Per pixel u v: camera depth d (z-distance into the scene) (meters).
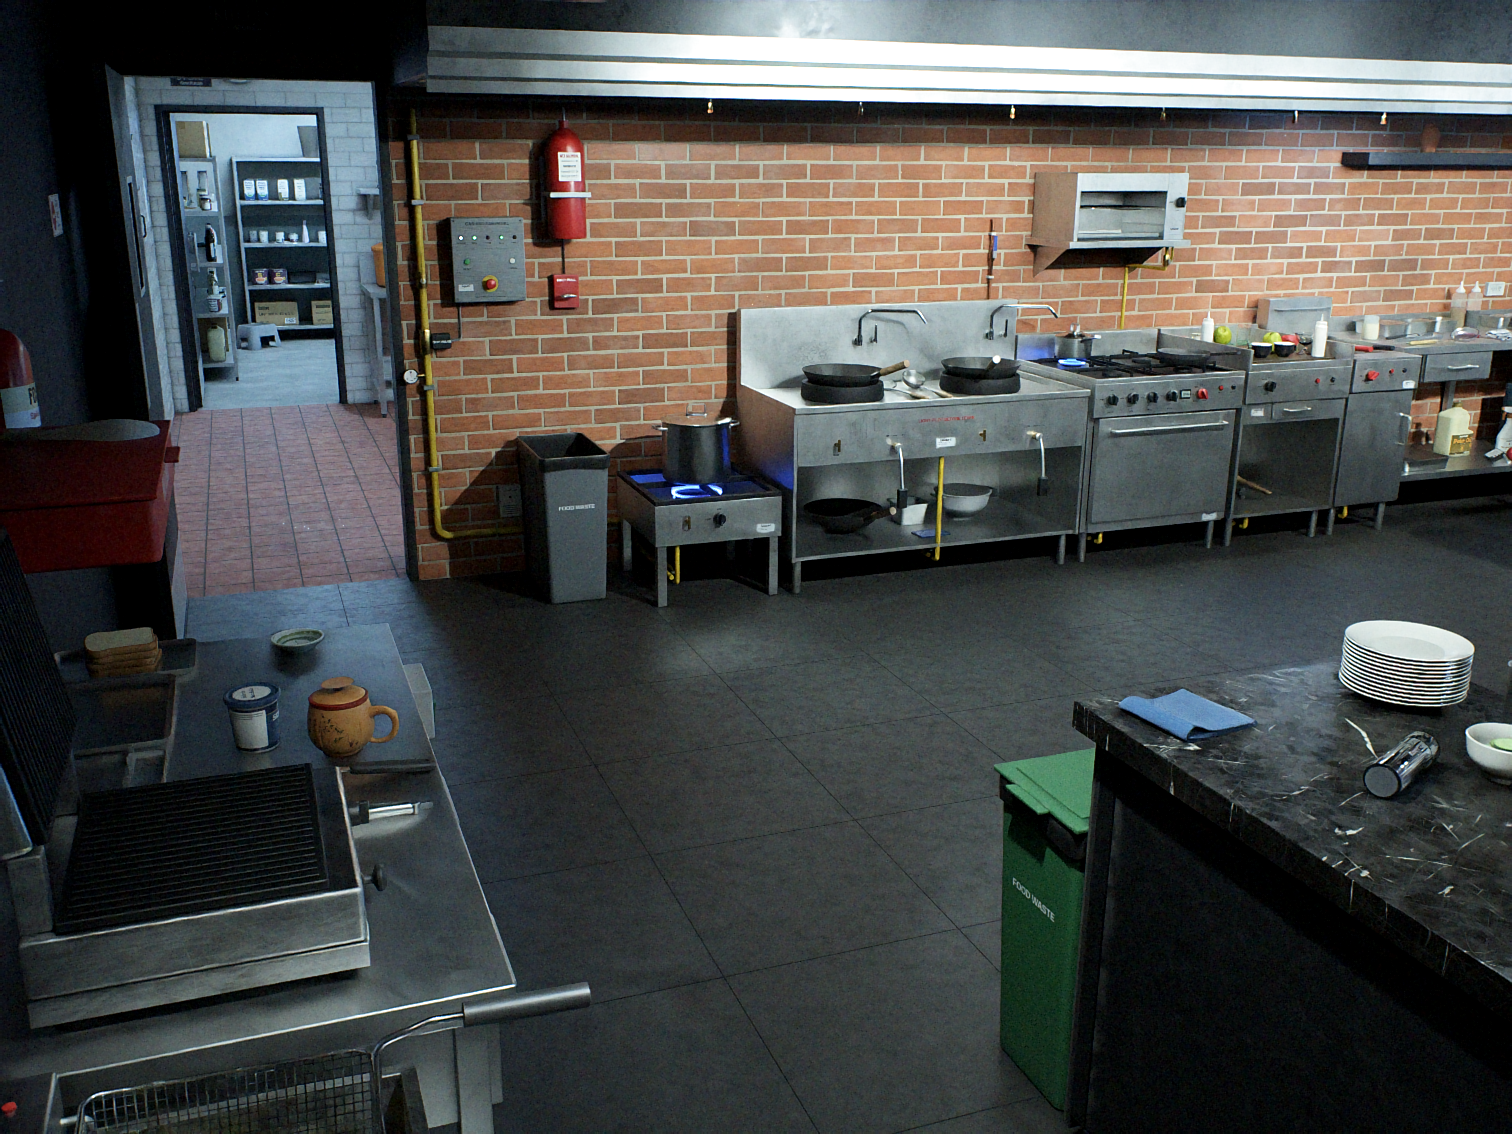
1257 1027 2.004
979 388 6.005
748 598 5.753
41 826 1.361
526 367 5.874
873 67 4.900
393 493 7.505
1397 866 1.781
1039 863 2.602
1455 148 7.280
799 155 6.036
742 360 6.081
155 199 9.380
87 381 4.610
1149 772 2.138
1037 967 2.662
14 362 2.208
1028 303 6.639
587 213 5.784
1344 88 5.649
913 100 5.044
